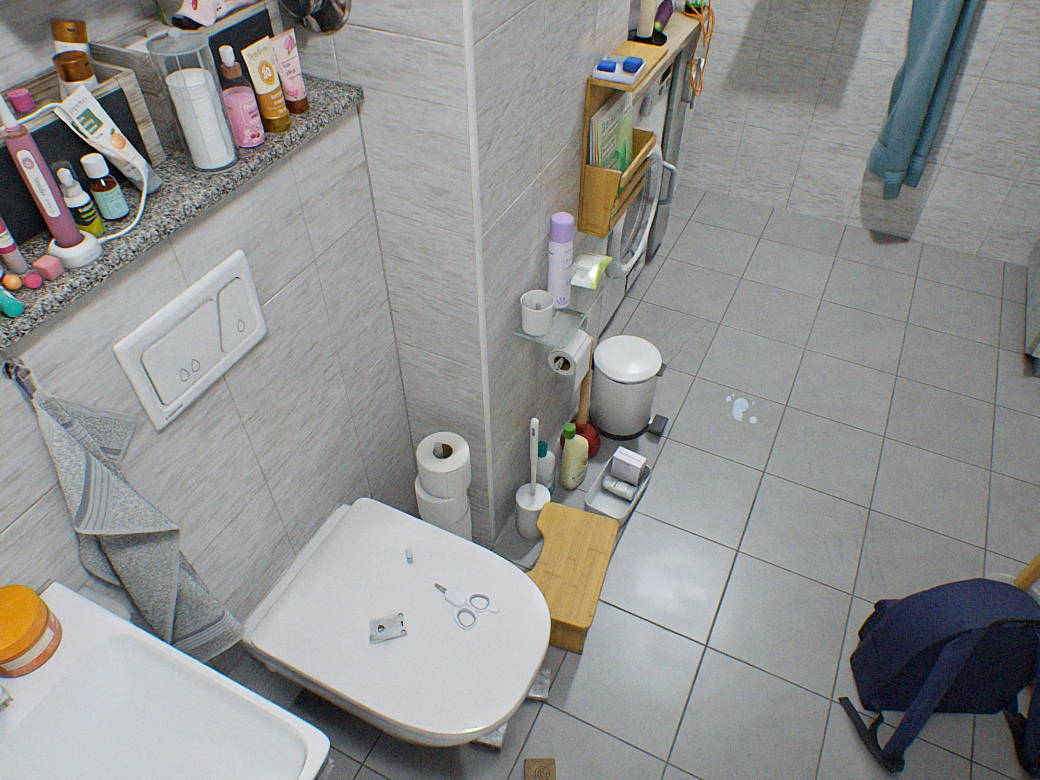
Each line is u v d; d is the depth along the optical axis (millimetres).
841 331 2669
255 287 1176
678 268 2933
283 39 1104
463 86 1145
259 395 1272
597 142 1658
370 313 1513
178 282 1031
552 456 2043
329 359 1431
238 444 1263
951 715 1728
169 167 1050
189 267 1040
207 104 980
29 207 905
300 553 1554
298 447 1433
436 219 1352
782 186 3164
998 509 2130
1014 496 2161
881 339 2638
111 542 1010
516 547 2046
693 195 3309
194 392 1109
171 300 1030
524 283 1616
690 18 2354
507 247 1466
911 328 2679
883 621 1649
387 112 1243
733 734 1699
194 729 915
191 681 917
